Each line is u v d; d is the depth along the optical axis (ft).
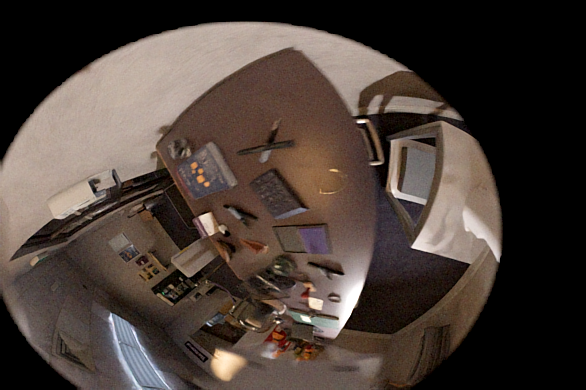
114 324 5.499
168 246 14.448
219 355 0.213
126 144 1.063
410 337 2.425
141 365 3.148
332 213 0.917
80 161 0.745
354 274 1.104
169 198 8.669
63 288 3.545
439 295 1.898
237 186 1.246
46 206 0.800
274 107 0.609
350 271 1.115
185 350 9.398
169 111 0.829
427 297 2.404
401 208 1.432
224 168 1.109
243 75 0.462
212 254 7.655
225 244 1.948
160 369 3.888
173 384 2.854
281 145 0.724
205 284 16.380
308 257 1.322
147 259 12.329
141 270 12.087
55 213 0.857
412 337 2.251
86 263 8.038
